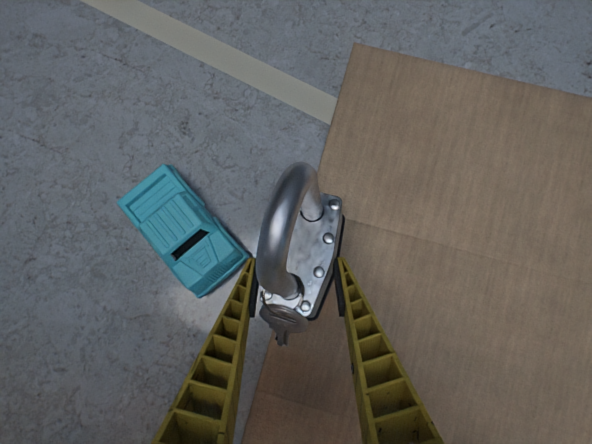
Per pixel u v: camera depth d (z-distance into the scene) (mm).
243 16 279
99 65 278
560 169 254
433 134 260
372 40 273
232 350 135
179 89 274
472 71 264
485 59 269
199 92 273
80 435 248
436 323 245
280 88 271
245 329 145
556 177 253
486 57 269
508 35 270
